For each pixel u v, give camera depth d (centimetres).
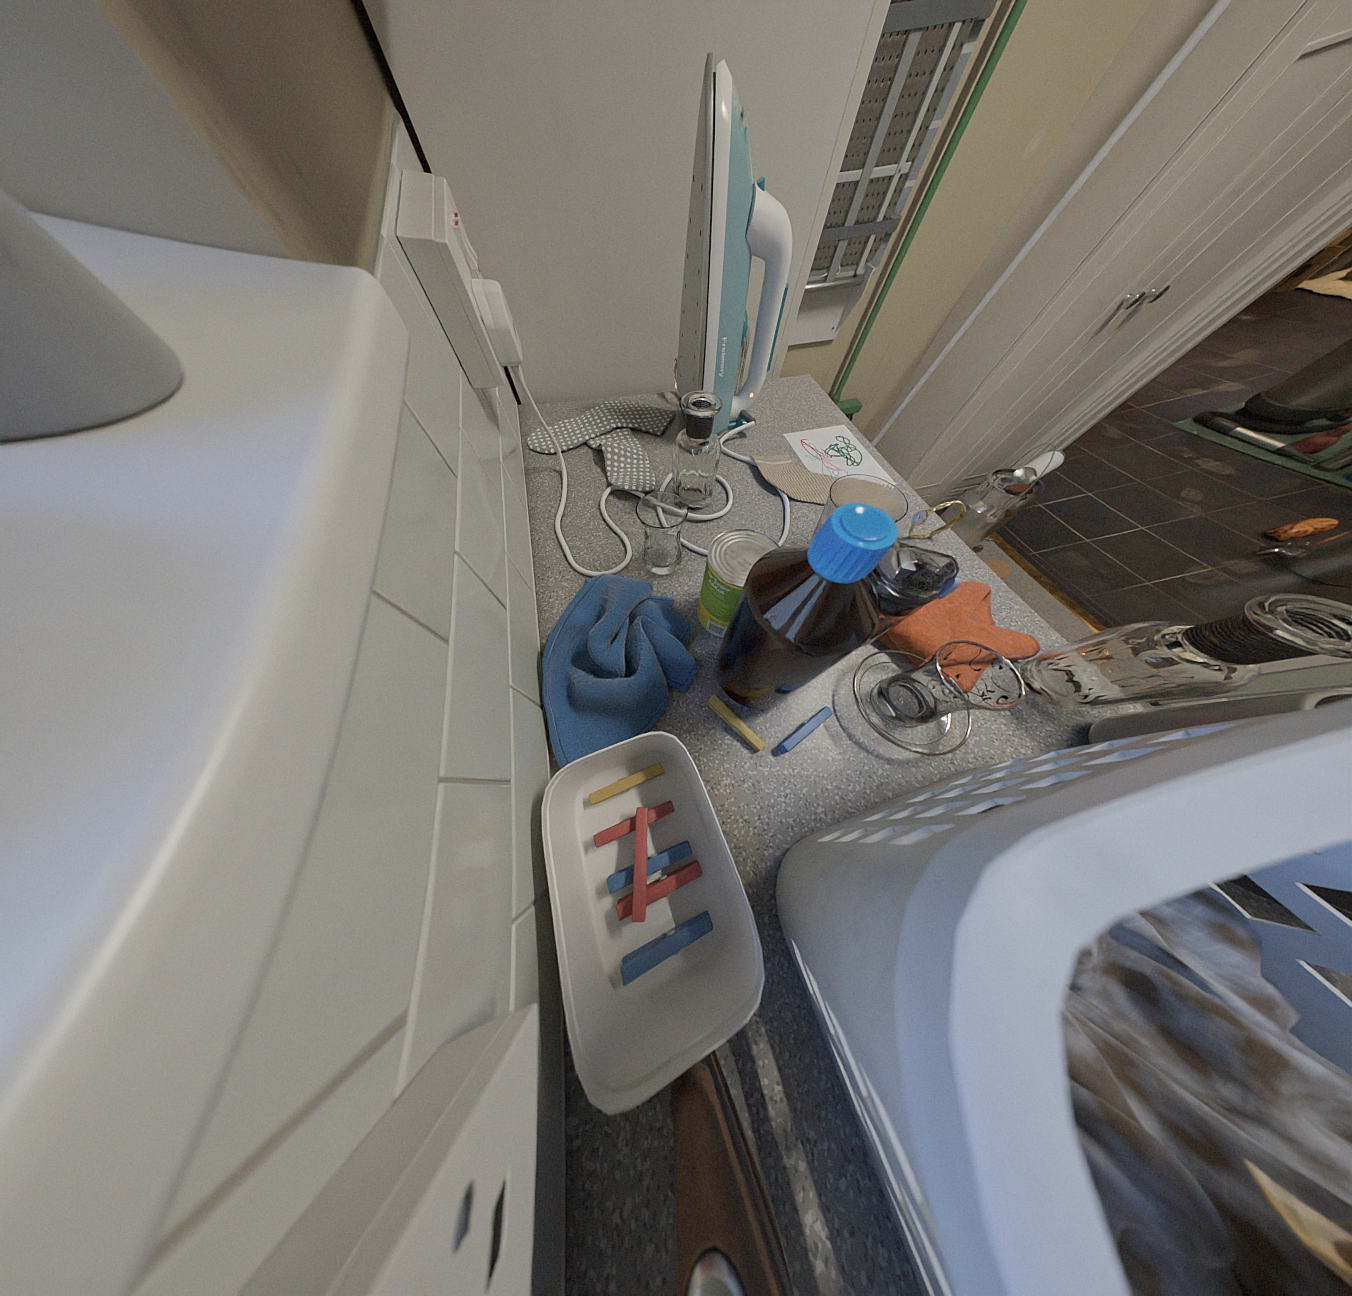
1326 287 288.6
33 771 6.0
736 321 43.0
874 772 30.1
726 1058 21.7
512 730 23.0
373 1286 6.7
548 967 21.2
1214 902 19.9
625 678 30.0
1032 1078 5.8
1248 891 27.8
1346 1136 17.9
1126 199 88.1
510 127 39.3
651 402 59.5
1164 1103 17.4
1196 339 121.8
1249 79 77.9
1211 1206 15.3
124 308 10.4
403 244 26.0
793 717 32.2
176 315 12.7
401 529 16.0
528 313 49.9
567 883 22.0
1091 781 9.3
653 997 21.9
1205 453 206.1
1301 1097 17.7
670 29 38.1
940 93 80.4
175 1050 5.4
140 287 13.3
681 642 31.8
